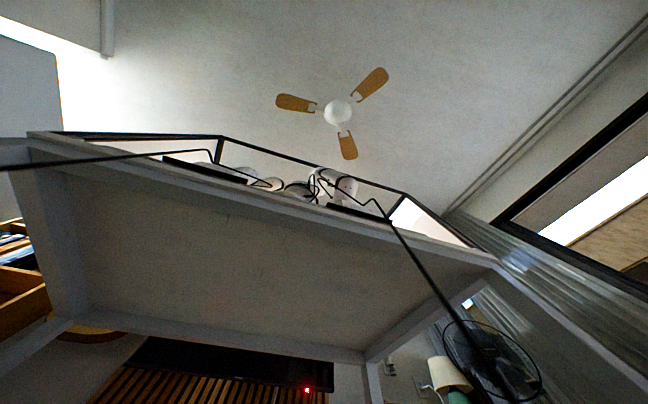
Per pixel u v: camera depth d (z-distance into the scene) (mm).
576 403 932
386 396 1153
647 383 235
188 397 870
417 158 1985
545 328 313
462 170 2052
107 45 1482
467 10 1426
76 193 373
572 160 1584
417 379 1297
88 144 343
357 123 1815
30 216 354
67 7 1240
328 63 1584
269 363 978
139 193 373
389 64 1589
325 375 1014
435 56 1563
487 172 2064
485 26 1472
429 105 1741
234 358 947
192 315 580
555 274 1212
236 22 1456
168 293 527
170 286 512
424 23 1462
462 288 469
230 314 578
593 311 1002
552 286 1241
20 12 1096
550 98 1716
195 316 583
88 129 1835
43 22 1185
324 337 646
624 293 982
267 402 944
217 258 461
